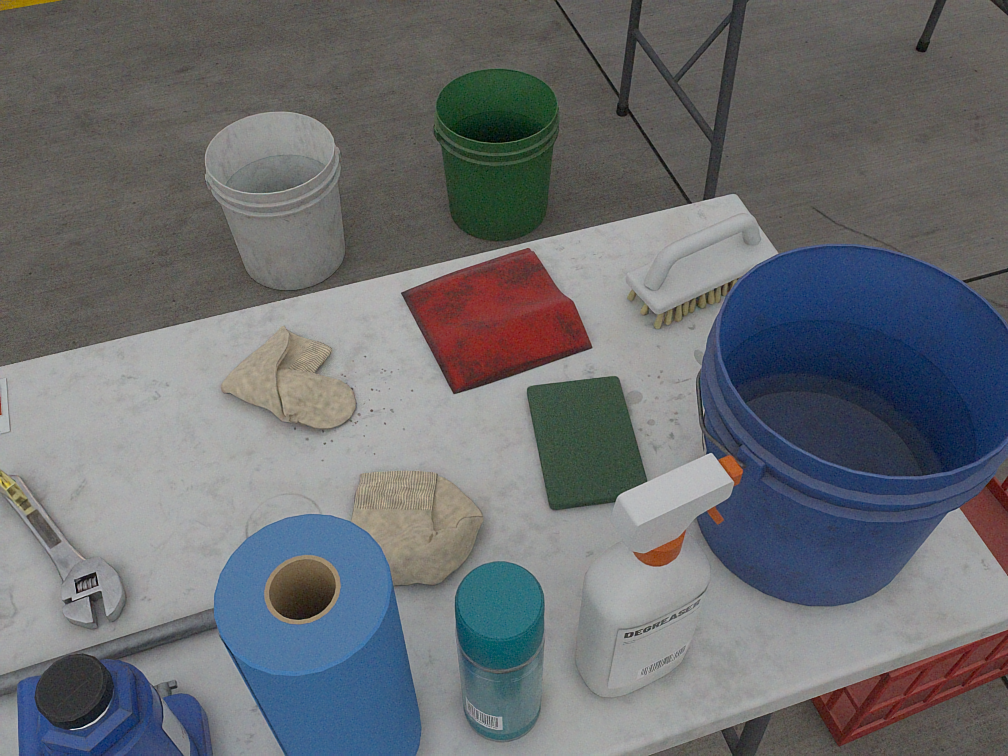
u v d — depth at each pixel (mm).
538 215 2259
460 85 2183
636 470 989
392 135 2504
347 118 2547
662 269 1075
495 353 1080
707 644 885
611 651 777
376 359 1091
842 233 2276
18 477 989
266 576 636
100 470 1003
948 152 2453
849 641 887
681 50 2727
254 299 2156
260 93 2615
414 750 815
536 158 2103
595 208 2332
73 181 2400
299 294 2165
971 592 916
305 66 2689
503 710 775
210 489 988
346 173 2414
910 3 2867
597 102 2584
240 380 1041
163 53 2729
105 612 892
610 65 2685
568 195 2361
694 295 1098
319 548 649
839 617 901
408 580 909
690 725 843
